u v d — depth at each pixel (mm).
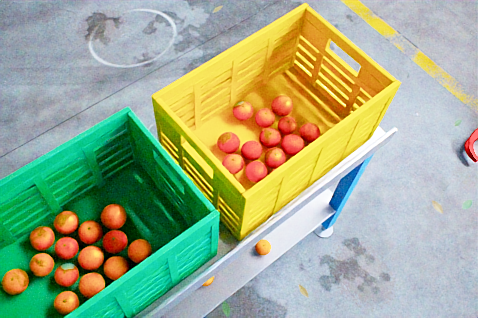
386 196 2215
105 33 2571
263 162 1412
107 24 2601
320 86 1524
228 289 1726
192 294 1711
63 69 2447
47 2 2651
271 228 1308
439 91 2515
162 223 1307
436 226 2159
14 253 1247
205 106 1393
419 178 2268
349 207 2179
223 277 1745
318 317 1946
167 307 1193
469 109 2472
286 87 1543
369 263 2062
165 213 1321
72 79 2421
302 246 2081
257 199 1153
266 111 1439
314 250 2076
